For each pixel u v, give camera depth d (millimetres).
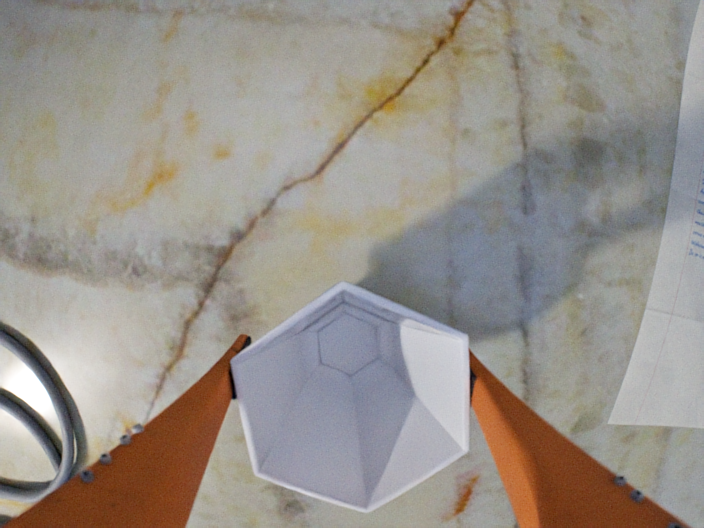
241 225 199
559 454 87
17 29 178
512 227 205
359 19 188
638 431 227
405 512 225
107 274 199
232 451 215
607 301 213
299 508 222
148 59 186
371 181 199
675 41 194
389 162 198
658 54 195
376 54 191
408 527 227
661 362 221
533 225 205
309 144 196
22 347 198
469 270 207
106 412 209
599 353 217
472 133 198
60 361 204
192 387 115
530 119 198
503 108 197
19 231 193
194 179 195
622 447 228
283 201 199
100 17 180
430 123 197
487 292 209
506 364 215
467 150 199
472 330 211
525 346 214
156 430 92
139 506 67
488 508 228
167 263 200
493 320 211
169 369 207
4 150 187
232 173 196
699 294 216
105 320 202
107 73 185
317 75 191
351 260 204
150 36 184
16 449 211
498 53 193
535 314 212
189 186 196
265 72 190
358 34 189
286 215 200
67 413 204
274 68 190
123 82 186
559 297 211
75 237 196
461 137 198
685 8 192
